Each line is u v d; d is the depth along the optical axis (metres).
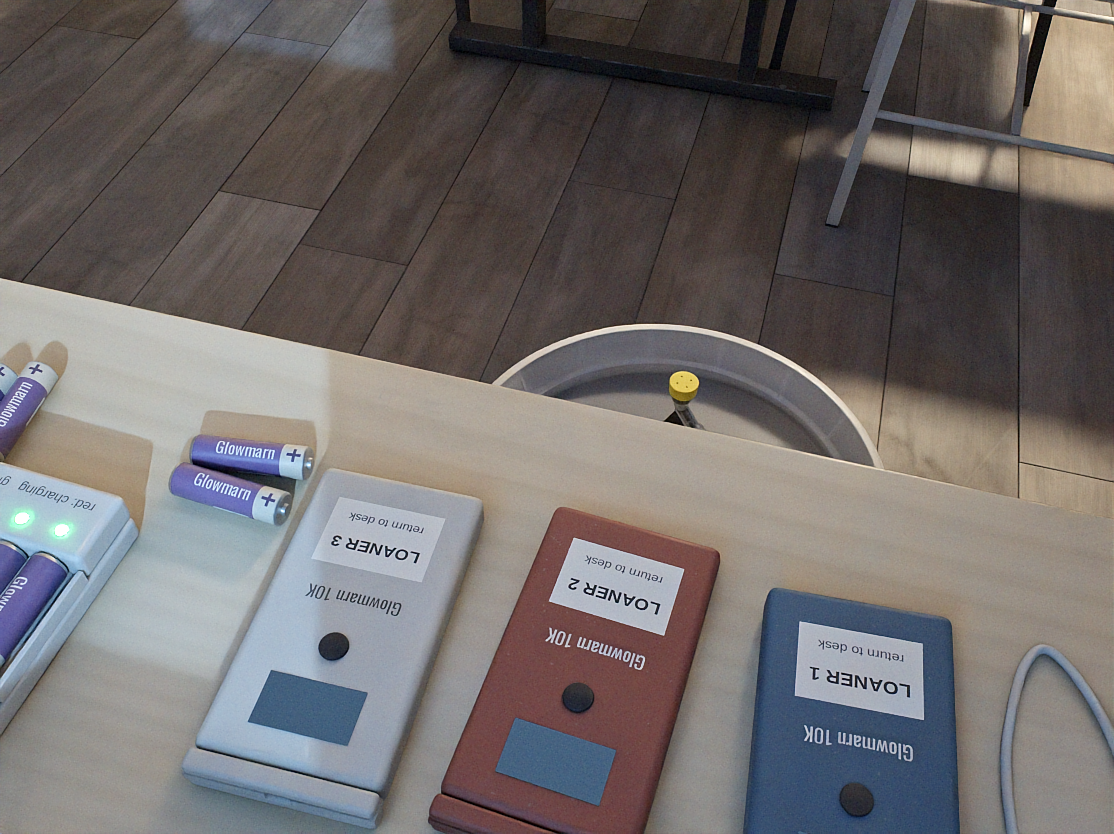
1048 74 2.017
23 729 0.381
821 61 2.038
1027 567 0.429
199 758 0.358
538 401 0.483
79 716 0.384
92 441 0.466
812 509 0.446
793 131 1.889
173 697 0.389
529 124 1.894
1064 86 1.991
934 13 2.157
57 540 0.401
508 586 0.421
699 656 0.402
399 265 1.650
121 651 0.401
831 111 1.930
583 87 1.972
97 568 0.411
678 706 0.375
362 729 0.366
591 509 0.445
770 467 0.461
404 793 0.367
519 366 0.976
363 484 0.433
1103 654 0.404
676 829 0.360
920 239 1.704
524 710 0.371
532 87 1.970
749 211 1.744
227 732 0.364
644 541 0.417
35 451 0.462
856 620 0.395
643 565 0.409
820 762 0.360
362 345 1.539
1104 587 0.424
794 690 0.377
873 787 0.355
